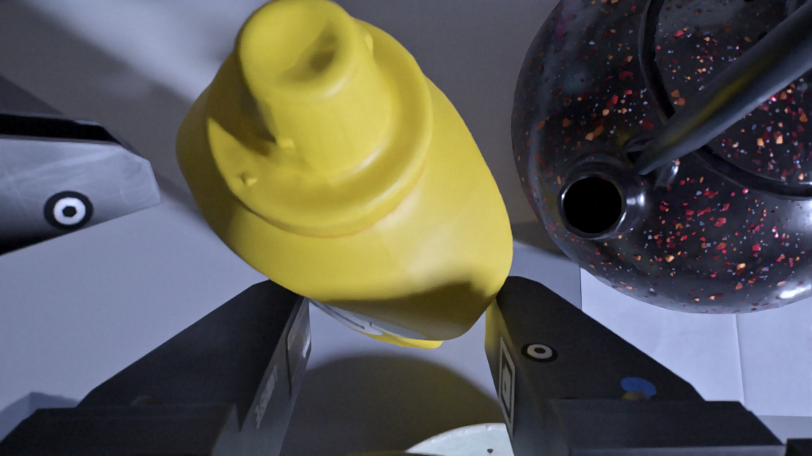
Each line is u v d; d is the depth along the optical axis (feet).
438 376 0.818
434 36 0.954
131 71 0.922
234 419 0.307
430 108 0.315
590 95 0.610
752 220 0.561
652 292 0.668
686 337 0.841
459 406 0.809
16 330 0.817
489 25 0.962
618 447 0.273
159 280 0.841
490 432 0.707
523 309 0.470
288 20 0.250
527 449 0.366
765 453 0.276
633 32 0.596
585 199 0.850
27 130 0.382
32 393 0.797
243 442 0.323
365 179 0.300
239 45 0.244
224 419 0.294
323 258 0.344
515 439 0.406
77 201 0.353
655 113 0.571
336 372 0.816
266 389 0.378
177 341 0.417
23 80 0.913
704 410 0.302
